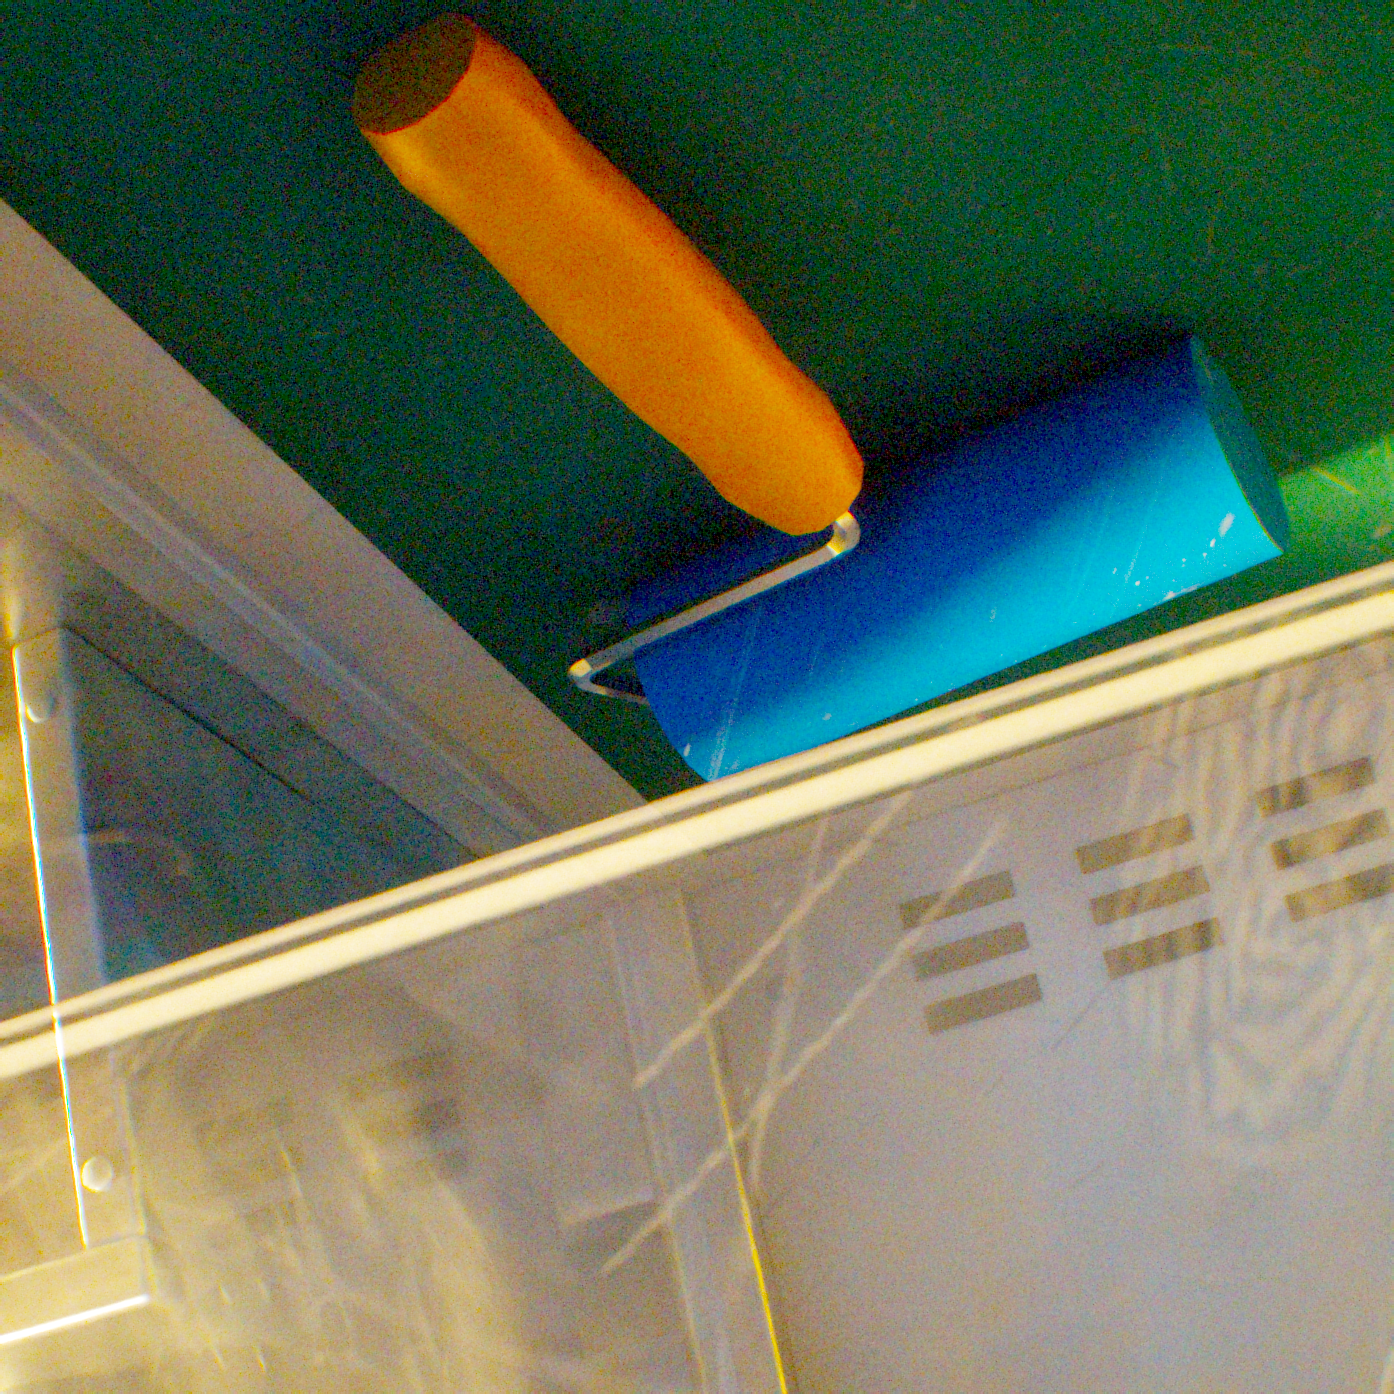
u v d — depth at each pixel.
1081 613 0.438
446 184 0.331
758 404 0.376
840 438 0.392
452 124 0.323
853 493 0.398
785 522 0.397
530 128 0.330
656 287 0.354
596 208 0.343
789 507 0.392
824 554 0.419
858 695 0.452
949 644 0.443
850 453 0.396
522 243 0.342
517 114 0.328
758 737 0.459
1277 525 0.436
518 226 0.339
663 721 0.459
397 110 0.325
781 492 0.389
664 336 0.359
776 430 0.381
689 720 0.458
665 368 0.363
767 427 0.379
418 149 0.326
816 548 0.419
